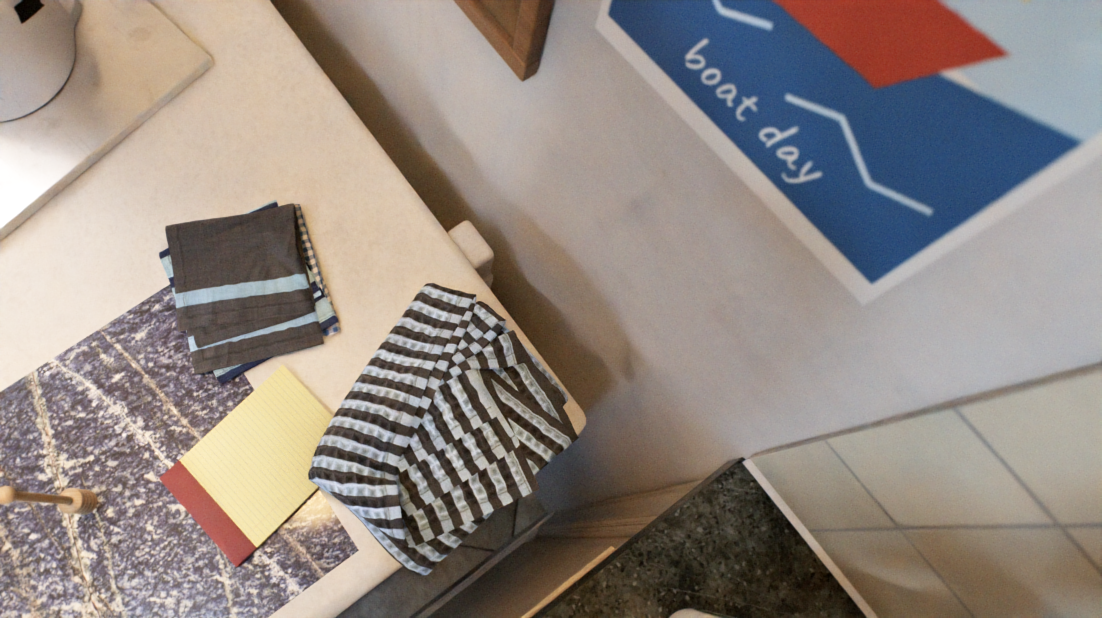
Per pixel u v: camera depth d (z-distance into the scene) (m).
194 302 0.572
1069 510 0.278
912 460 0.341
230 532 0.529
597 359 0.655
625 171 0.427
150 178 0.614
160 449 0.553
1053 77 0.201
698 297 0.439
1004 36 0.206
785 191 0.319
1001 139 0.224
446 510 0.521
